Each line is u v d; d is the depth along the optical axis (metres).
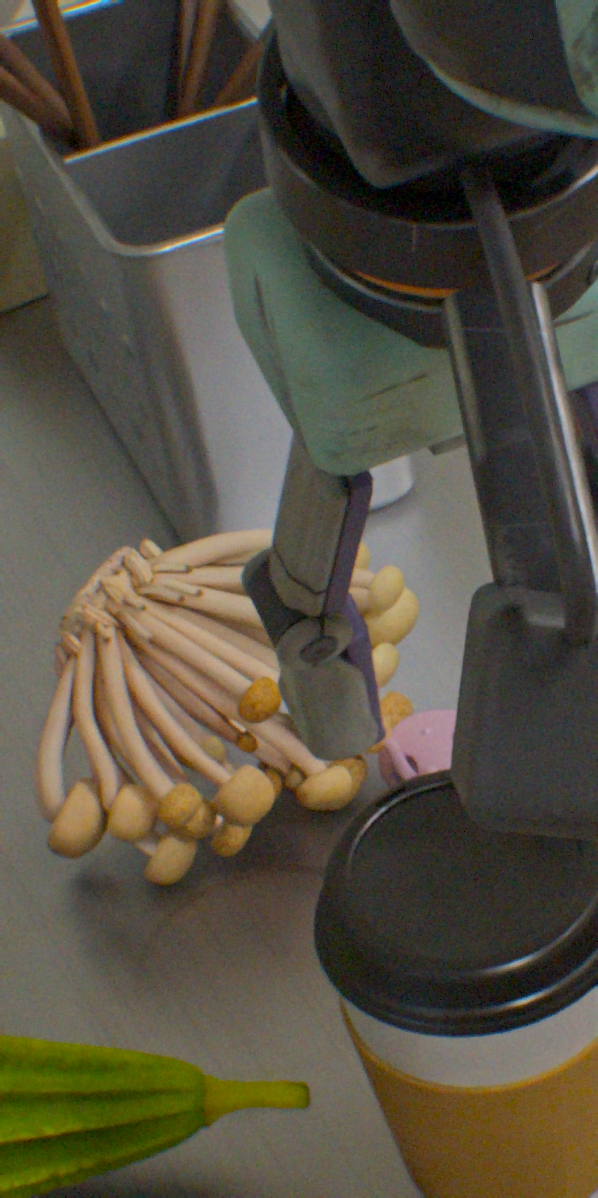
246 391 0.736
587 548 0.254
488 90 0.202
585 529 0.256
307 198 0.299
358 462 0.332
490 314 0.289
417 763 0.669
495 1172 0.546
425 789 0.539
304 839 0.684
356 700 0.403
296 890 0.670
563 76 0.196
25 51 0.807
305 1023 0.636
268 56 0.306
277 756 0.674
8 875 0.686
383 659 0.664
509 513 0.279
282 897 0.669
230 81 0.765
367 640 0.391
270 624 0.384
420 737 0.672
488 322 0.289
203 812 0.656
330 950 0.521
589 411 0.368
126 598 0.666
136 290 0.706
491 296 0.290
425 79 0.270
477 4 0.197
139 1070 0.587
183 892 0.674
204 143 0.767
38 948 0.665
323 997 0.642
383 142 0.274
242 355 0.728
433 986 0.504
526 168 0.297
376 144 0.273
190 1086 0.587
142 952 0.660
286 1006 0.641
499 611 0.261
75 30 0.810
